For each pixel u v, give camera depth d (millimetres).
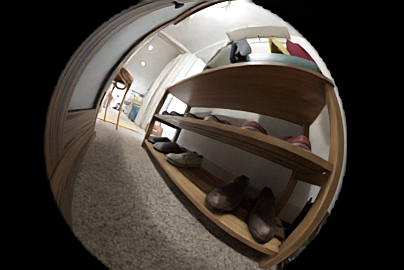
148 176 274
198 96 477
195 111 715
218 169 446
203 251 82
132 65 2085
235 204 166
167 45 1184
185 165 358
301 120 175
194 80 333
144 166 324
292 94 130
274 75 127
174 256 60
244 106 365
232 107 433
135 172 253
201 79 309
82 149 117
